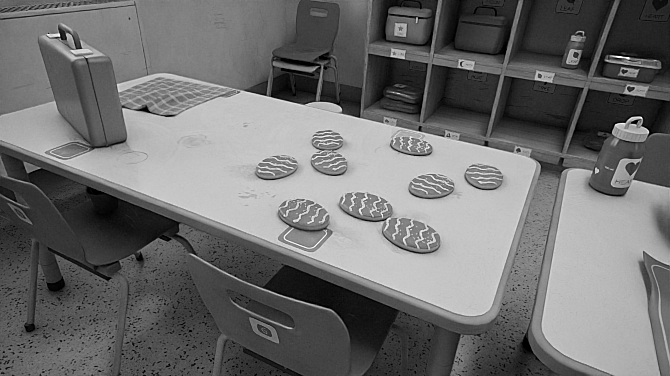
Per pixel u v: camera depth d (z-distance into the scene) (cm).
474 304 60.8
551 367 54.9
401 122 233.9
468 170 92.9
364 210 77.5
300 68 244.7
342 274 65.1
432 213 80.2
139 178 86.3
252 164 93.6
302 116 119.3
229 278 61.1
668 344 56.4
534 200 185.9
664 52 199.6
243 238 72.0
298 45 263.0
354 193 82.3
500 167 97.8
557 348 55.0
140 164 91.3
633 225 80.0
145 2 190.0
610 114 219.0
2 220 156.9
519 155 103.8
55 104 117.7
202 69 229.2
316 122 116.0
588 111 222.8
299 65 246.8
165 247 147.7
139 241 103.9
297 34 266.5
